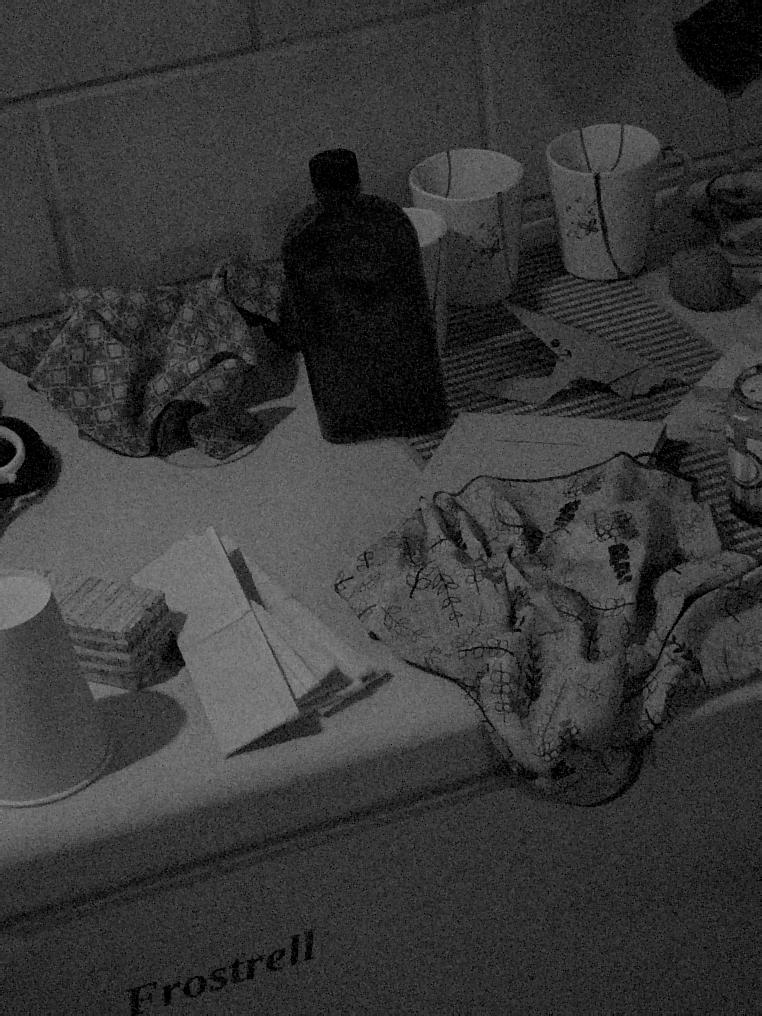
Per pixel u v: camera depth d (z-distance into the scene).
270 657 1.187
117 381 1.456
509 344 1.531
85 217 1.758
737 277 1.583
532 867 1.252
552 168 1.566
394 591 1.212
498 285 1.577
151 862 1.147
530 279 1.620
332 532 1.342
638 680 1.177
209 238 1.805
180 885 1.172
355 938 1.234
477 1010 1.299
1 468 1.389
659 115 1.888
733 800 1.279
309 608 1.271
